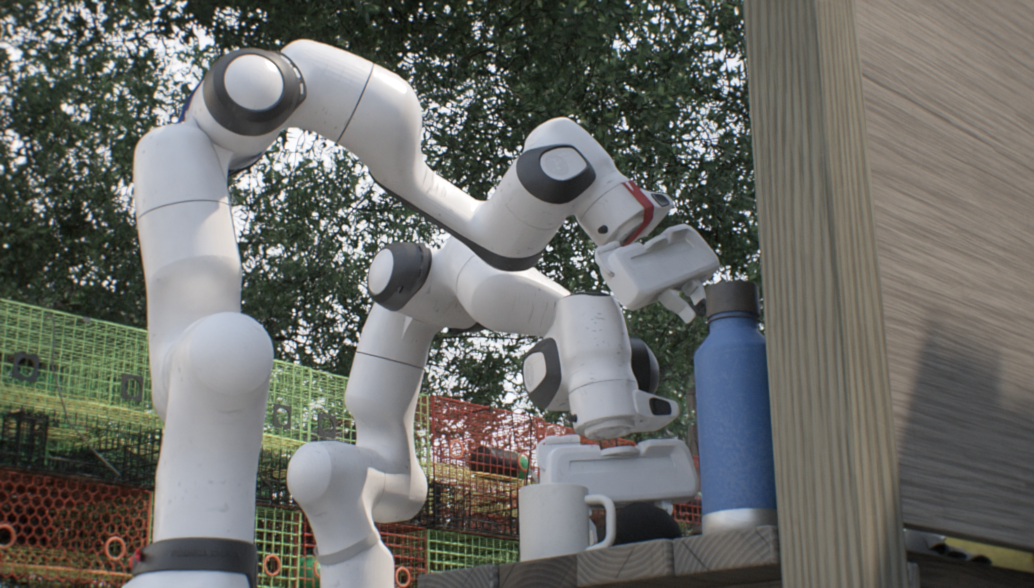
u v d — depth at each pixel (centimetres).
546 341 207.6
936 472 164.4
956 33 191.8
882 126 172.9
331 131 198.0
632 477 198.2
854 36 171.1
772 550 155.1
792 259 161.2
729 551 158.2
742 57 914.1
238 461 177.7
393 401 245.7
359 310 1416.1
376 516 248.4
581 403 199.8
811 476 154.2
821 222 159.7
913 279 170.1
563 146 205.6
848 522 150.3
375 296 239.5
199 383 173.8
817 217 160.1
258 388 176.0
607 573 167.2
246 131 187.3
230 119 185.9
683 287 209.4
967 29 194.4
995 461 174.3
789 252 161.6
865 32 174.9
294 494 240.8
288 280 1452.3
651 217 209.1
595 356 200.8
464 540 632.4
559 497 185.1
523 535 186.1
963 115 188.1
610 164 210.3
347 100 195.8
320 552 243.3
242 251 1865.7
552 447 197.6
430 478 699.9
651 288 200.4
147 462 543.7
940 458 165.7
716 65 1350.9
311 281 1507.5
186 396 175.5
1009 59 201.5
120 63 845.2
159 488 177.9
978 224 184.5
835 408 154.0
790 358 158.8
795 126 164.4
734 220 1099.8
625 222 206.1
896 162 173.3
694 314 203.8
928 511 161.4
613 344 201.5
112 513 529.2
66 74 1991.6
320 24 784.2
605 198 207.0
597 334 201.5
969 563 182.4
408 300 238.1
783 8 168.8
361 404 245.9
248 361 174.2
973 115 190.1
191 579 172.1
